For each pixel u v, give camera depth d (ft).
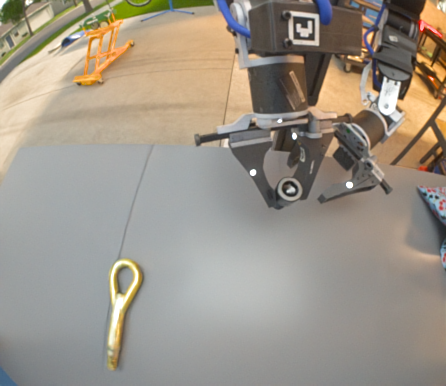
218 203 1.107
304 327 0.777
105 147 1.361
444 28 5.355
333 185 0.756
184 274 0.936
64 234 1.049
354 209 1.039
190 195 1.139
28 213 1.130
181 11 9.598
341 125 0.813
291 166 0.881
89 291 0.889
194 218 1.073
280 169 1.189
